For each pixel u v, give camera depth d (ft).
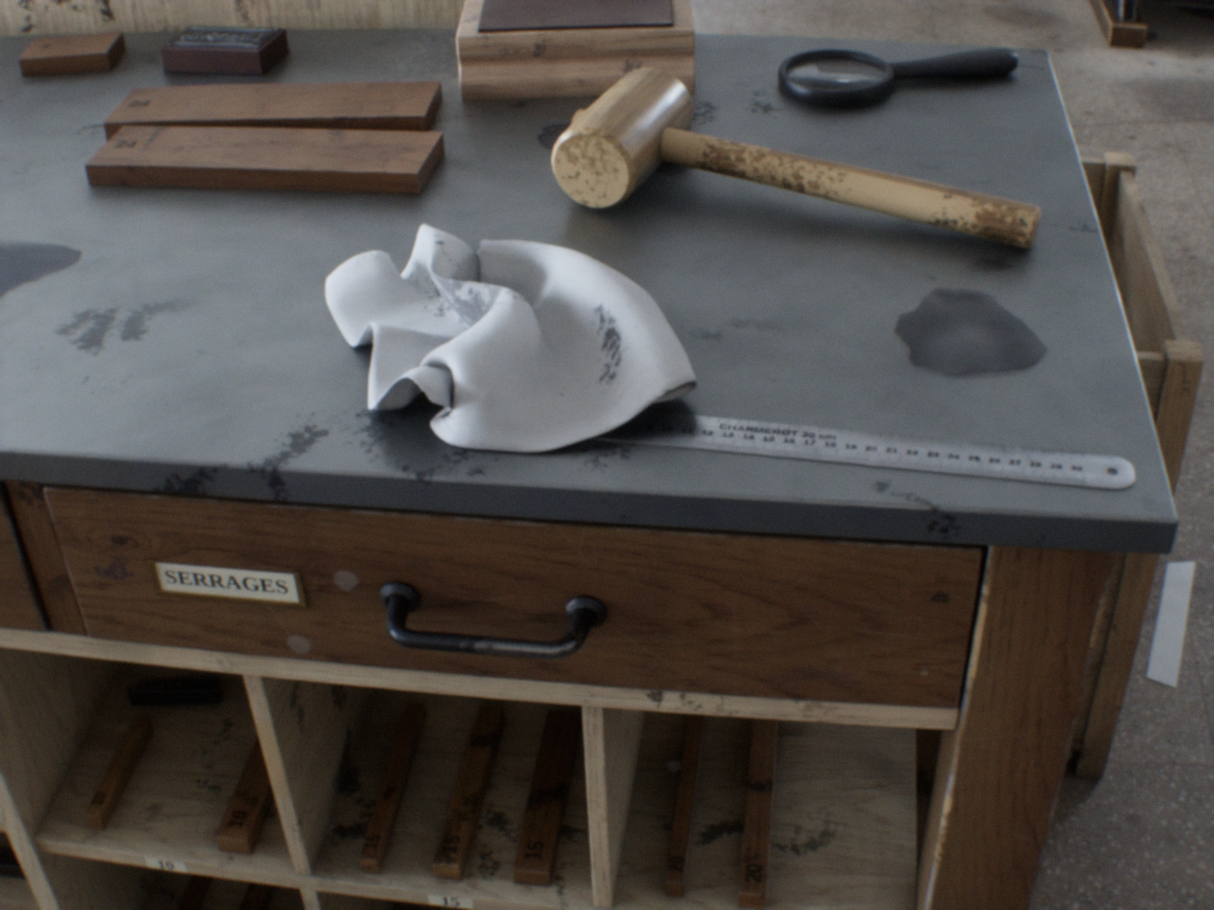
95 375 2.672
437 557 2.608
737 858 3.304
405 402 2.513
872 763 3.520
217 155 3.297
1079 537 2.297
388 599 2.681
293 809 3.154
